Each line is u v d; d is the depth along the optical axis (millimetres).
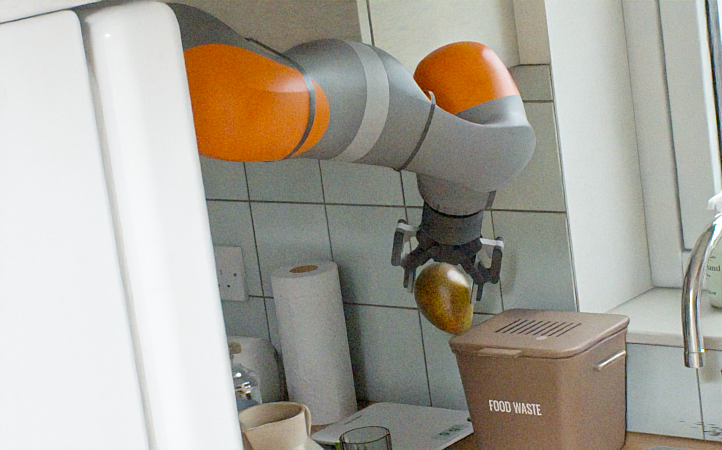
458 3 2641
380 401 3059
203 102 2065
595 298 2820
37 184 835
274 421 2563
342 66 2212
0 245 821
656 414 2744
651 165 2876
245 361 3010
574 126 2766
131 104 876
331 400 2991
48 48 837
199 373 911
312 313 2961
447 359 2955
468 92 2352
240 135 2081
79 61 850
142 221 886
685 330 2332
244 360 3009
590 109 2795
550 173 2756
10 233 824
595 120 2805
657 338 2703
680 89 2823
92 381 862
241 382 2833
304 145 2172
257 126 2085
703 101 2804
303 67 2157
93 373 862
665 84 2837
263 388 3043
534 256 2809
